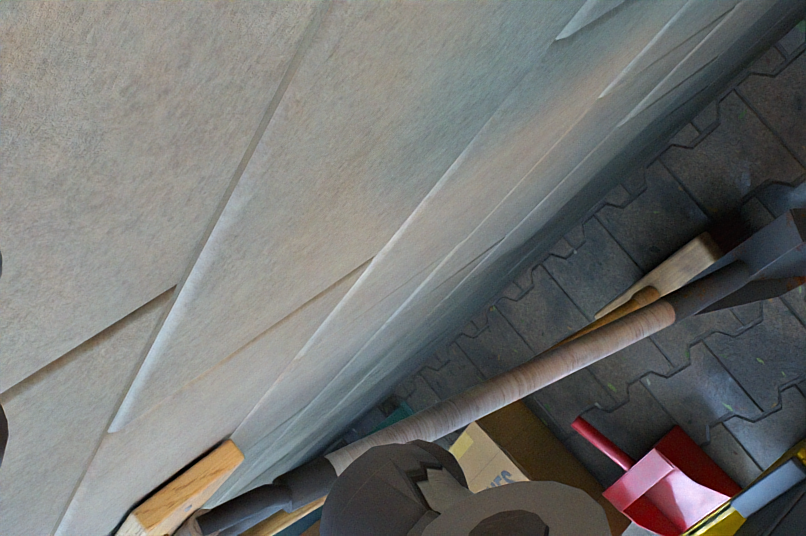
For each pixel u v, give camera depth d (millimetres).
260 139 334
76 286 313
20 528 598
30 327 316
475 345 2460
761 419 1973
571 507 105
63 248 280
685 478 2183
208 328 502
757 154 1709
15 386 367
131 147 255
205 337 515
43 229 260
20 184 231
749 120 1690
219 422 824
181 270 378
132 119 242
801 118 1627
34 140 218
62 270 294
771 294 1646
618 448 2188
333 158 399
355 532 118
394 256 729
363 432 3018
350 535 118
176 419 665
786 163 1681
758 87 1651
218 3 223
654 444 2194
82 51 201
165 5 208
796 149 1658
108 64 212
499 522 105
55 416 433
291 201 410
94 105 223
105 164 253
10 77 191
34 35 185
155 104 244
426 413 1217
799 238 1391
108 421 544
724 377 1985
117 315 370
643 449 2236
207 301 454
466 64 418
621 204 1957
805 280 1683
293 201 412
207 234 383
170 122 259
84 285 318
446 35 365
